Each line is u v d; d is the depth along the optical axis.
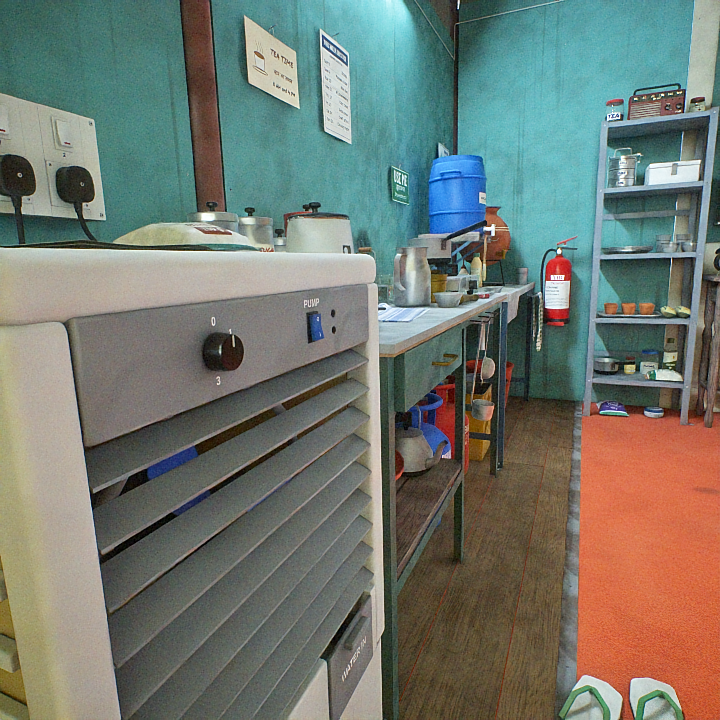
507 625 1.227
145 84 0.968
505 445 2.419
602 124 2.546
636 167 2.629
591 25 2.745
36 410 0.271
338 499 0.644
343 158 1.760
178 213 1.064
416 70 2.429
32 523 0.275
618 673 1.078
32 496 0.273
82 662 0.305
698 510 1.756
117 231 0.928
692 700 1.008
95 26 0.865
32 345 0.267
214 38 1.136
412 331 0.930
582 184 2.903
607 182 2.850
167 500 0.375
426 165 2.658
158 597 0.386
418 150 2.521
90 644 0.310
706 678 1.060
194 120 1.091
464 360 1.374
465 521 1.723
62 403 0.285
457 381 1.410
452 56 2.999
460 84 3.071
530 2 2.842
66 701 0.298
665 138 2.703
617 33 2.704
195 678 0.417
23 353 0.263
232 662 0.480
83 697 0.307
